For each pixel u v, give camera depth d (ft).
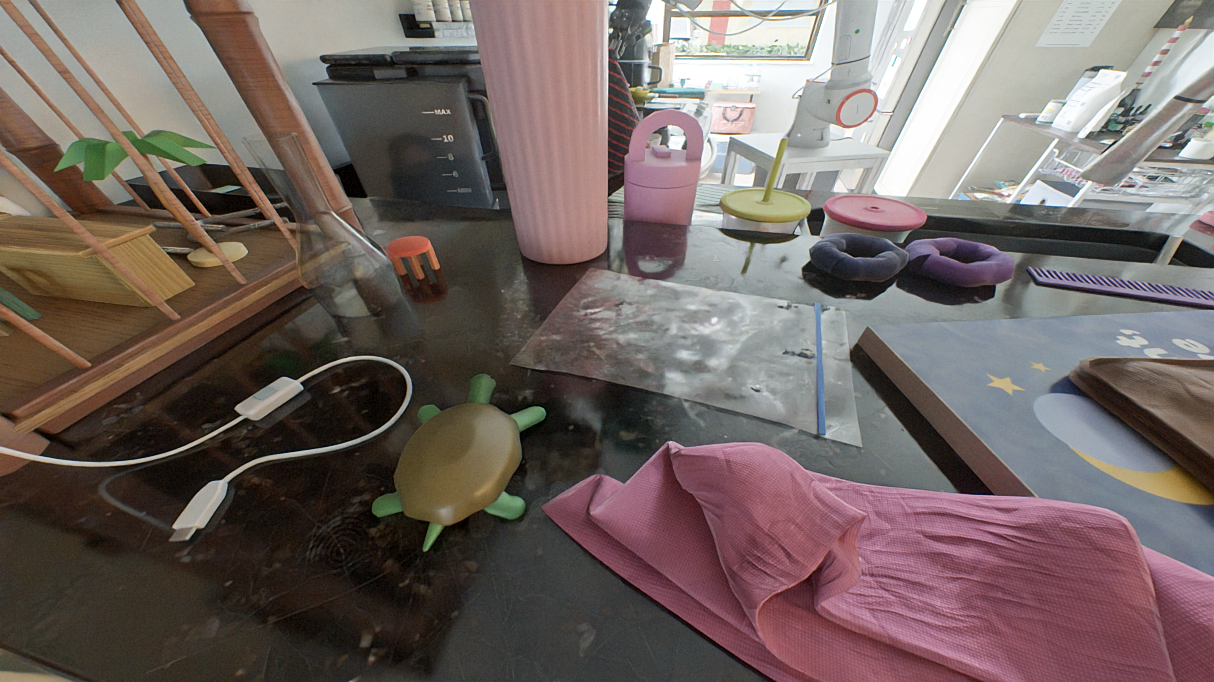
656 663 0.523
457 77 2.256
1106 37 6.233
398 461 0.766
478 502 0.649
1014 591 0.512
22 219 1.065
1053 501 0.567
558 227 1.265
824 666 0.471
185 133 2.082
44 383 0.821
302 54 2.570
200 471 0.752
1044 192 5.870
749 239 1.523
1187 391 0.735
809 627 0.504
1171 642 0.458
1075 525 0.529
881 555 0.583
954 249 1.331
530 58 0.937
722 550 0.545
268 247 1.351
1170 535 0.586
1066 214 2.867
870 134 9.527
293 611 0.572
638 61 6.940
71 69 1.685
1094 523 0.526
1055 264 1.353
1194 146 4.725
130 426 0.837
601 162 1.201
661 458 0.731
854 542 0.570
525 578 0.604
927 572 0.552
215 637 0.548
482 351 1.019
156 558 0.630
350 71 2.272
